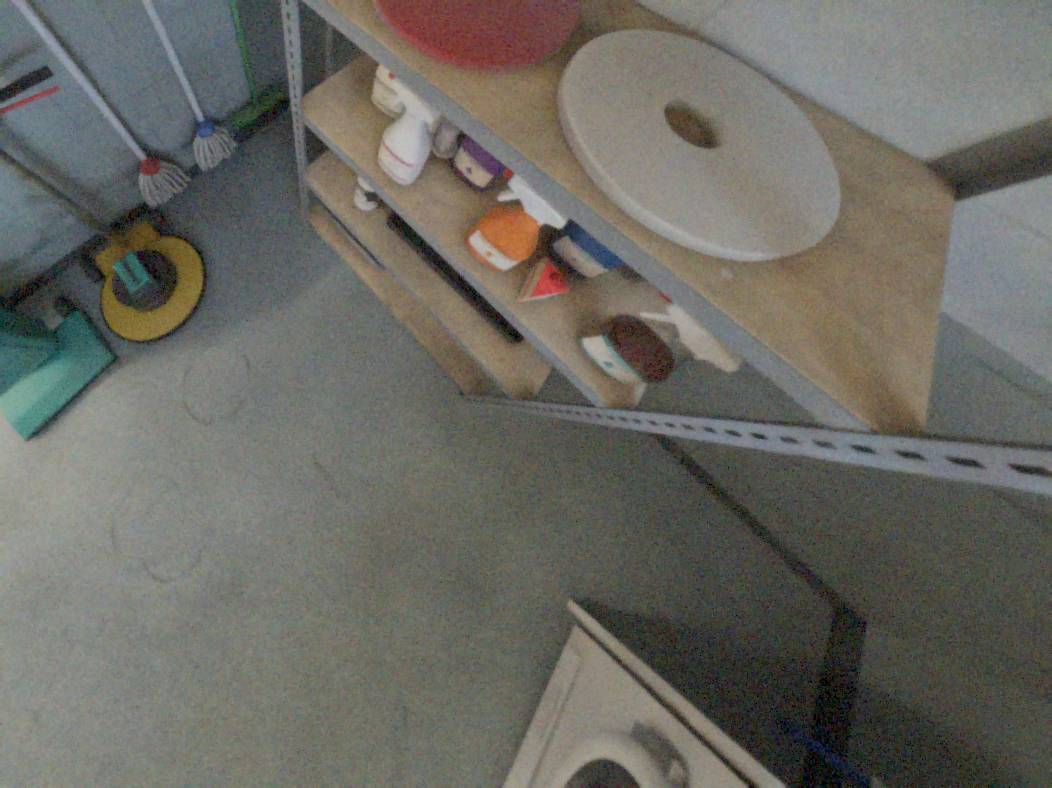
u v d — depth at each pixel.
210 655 1.141
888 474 0.866
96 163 1.408
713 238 0.448
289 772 1.046
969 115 0.502
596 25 0.660
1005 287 0.567
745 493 1.268
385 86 0.961
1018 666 0.899
